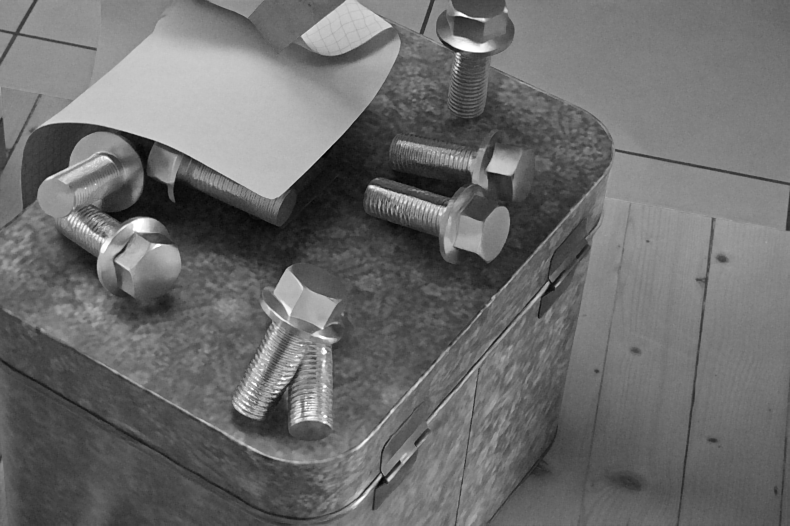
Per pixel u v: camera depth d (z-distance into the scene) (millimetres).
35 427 777
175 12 817
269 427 705
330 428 695
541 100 844
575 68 2332
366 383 723
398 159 796
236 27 812
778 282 1029
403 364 731
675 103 2299
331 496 712
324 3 753
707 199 2185
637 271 1028
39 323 733
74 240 753
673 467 935
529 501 915
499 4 798
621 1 2431
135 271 722
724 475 934
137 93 776
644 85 2319
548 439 930
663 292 1018
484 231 749
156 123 758
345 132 822
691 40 2386
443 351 736
